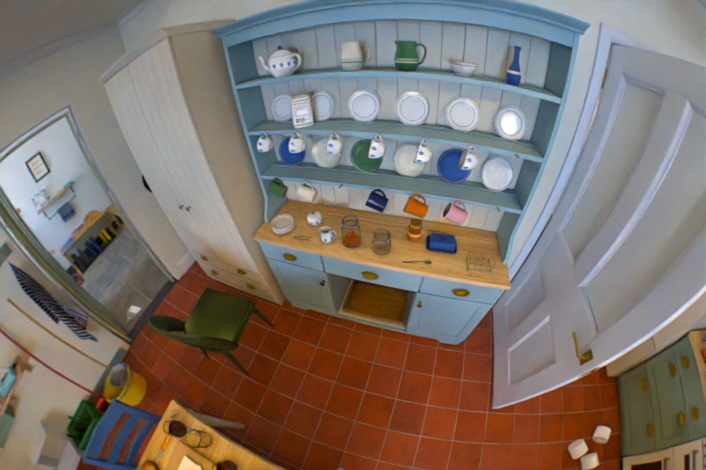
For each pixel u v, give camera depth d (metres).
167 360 1.543
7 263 0.519
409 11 0.593
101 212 2.639
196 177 1.138
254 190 1.442
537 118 0.808
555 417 1.010
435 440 1.117
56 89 0.690
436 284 1.185
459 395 1.327
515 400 0.974
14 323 0.509
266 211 1.455
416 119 1.001
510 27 0.512
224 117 1.067
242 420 1.253
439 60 0.821
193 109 0.871
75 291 1.160
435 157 1.136
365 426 1.243
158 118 0.923
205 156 1.015
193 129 0.910
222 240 1.506
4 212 0.527
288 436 1.192
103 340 1.303
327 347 1.704
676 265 0.271
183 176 1.173
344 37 0.863
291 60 0.861
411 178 1.183
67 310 0.933
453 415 1.227
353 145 1.216
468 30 0.693
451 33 0.726
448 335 1.543
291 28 0.730
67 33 0.540
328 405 1.366
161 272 2.321
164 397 1.289
